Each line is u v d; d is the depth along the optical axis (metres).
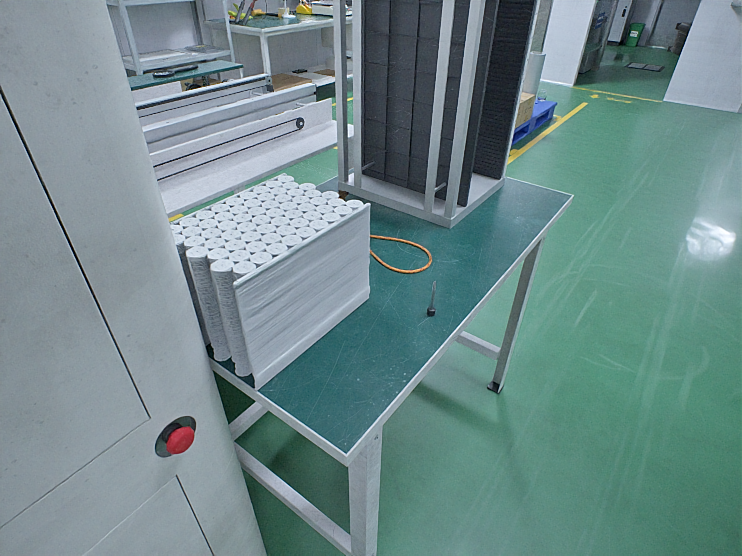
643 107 4.698
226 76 1.830
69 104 0.369
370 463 0.756
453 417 1.537
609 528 1.247
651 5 7.585
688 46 4.604
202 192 1.127
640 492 1.332
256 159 1.306
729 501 1.313
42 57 0.343
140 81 1.516
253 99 1.404
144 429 0.566
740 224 2.679
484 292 0.881
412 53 1.007
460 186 1.097
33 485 0.469
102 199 0.419
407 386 0.689
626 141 3.831
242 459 1.203
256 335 0.625
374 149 1.201
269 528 1.233
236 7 3.890
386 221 1.104
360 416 0.643
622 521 1.263
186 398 0.606
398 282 0.903
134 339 0.505
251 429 1.485
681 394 1.632
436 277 0.919
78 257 0.421
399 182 1.204
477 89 0.957
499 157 1.222
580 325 1.927
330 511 1.273
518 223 1.107
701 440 1.478
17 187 0.361
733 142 3.865
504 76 1.110
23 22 0.326
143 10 3.618
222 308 0.615
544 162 3.413
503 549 1.199
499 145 1.203
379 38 1.037
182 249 0.639
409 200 1.143
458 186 1.029
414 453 1.425
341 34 1.009
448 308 0.840
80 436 0.494
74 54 0.359
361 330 0.788
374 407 0.656
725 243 2.498
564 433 1.493
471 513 1.275
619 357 1.778
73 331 0.443
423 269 0.935
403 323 0.804
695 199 2.943
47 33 0.340
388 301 0.854
